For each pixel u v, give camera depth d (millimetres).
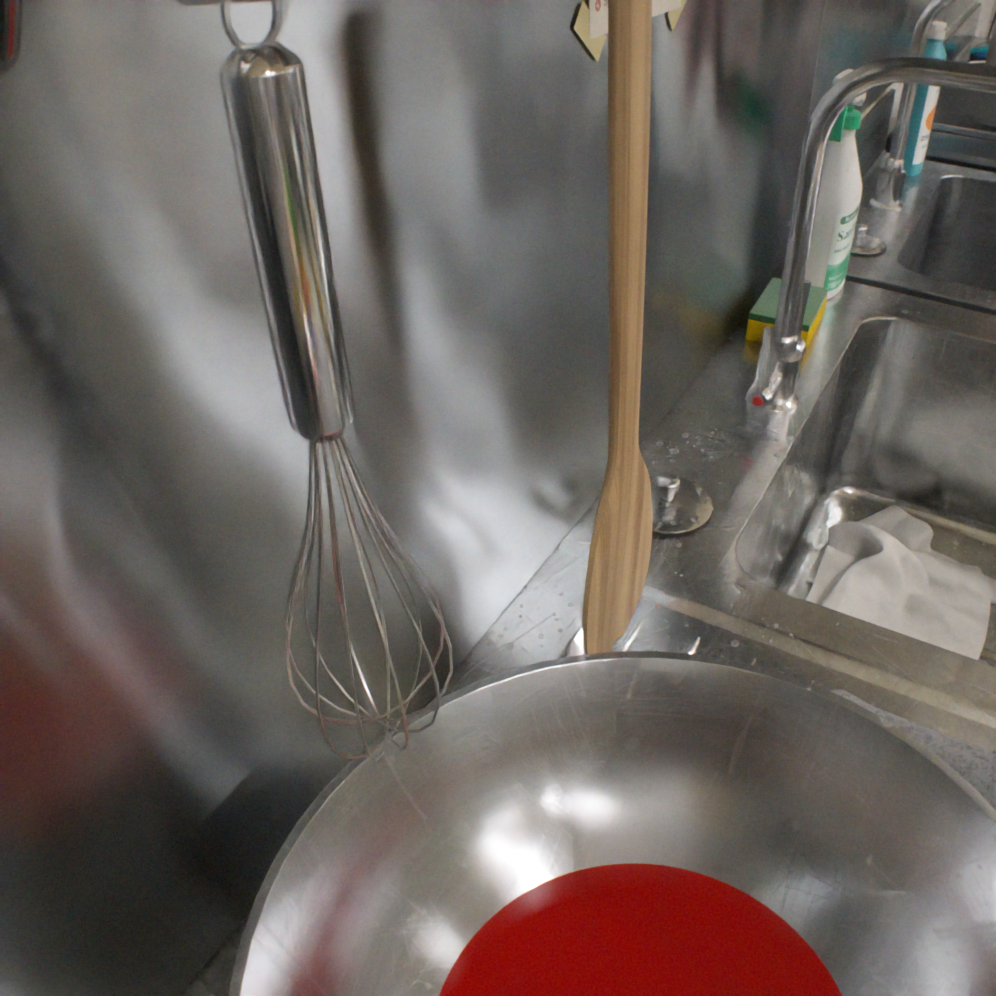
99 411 301
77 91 252
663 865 487
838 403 1058
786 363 845
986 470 1084
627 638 660
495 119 454
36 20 233
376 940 424
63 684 323
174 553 355
